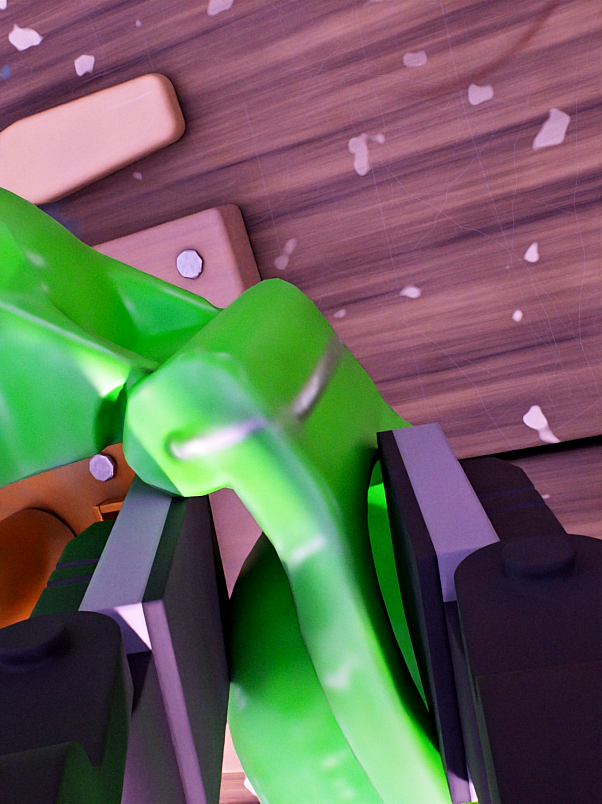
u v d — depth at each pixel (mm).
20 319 99
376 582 98
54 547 353
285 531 98
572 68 295
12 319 99
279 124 333
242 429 96
